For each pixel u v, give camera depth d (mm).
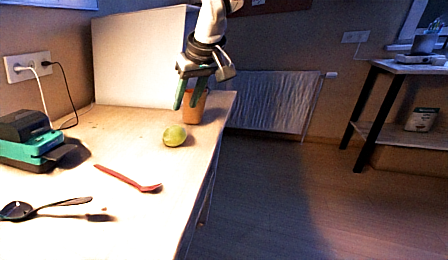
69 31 1060
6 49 809
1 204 531
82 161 684
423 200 1653
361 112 2259
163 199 502
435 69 1566
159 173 594
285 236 1471
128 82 1113
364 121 2221
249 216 1646
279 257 1344
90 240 417
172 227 429
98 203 507
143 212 470
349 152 2302
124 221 452
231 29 2519
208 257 1380
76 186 571
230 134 2897
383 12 1965
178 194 513
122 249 394
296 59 2349
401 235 1411
